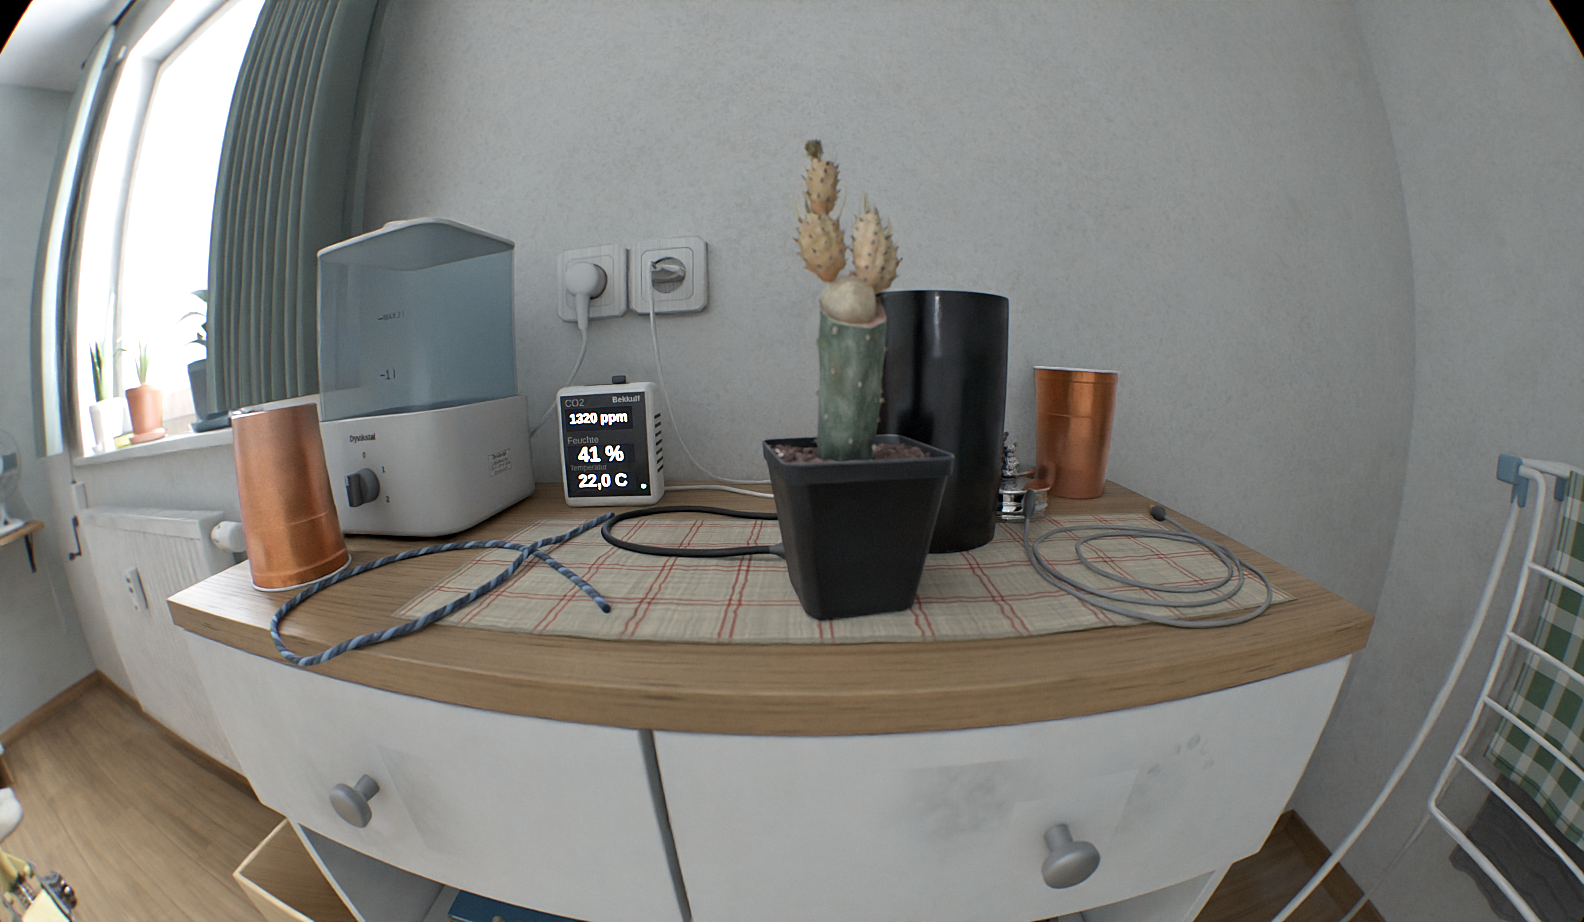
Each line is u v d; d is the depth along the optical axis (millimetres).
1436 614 465
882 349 249
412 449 362
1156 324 543
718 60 494
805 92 502
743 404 582
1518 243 220
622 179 529
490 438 434
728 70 497
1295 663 203
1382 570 600
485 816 239
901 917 246
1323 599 231
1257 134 468
